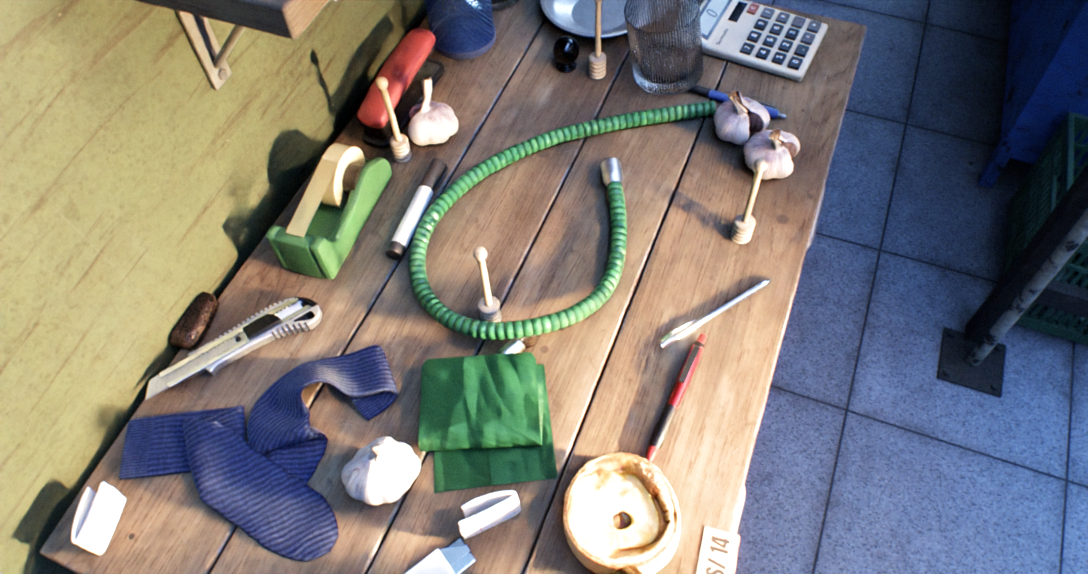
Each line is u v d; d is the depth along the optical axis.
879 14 2.110
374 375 0.707
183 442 0.689
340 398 0.711
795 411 1.485
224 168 0.746
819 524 1.367
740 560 1.338
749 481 1.413
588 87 0.926
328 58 0.852
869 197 1.764
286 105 0.807
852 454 1.434
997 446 1.432
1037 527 1.346
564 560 0.625
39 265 0.578
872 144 1.852
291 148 0.837
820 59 0.937
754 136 0.826
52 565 0.676
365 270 0.789
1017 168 1.797
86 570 0.632
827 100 0.898
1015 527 1.349
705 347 0.727
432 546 0.635
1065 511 1.359
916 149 1.838
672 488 0.654
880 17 2.103
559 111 0.905
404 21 0.983
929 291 1.622
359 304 0.767
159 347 0.734
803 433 1.460
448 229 0.815
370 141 0.879
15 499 0.616
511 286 0.778
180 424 0.698
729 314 0.745
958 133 1.862
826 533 1.358
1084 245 1.341
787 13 0.962
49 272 0.589
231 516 0.649
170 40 0.636
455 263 0.790
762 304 0.750
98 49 0.571
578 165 0.858
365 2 0.888
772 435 1.460
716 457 0.667
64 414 0.644
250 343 0.733
